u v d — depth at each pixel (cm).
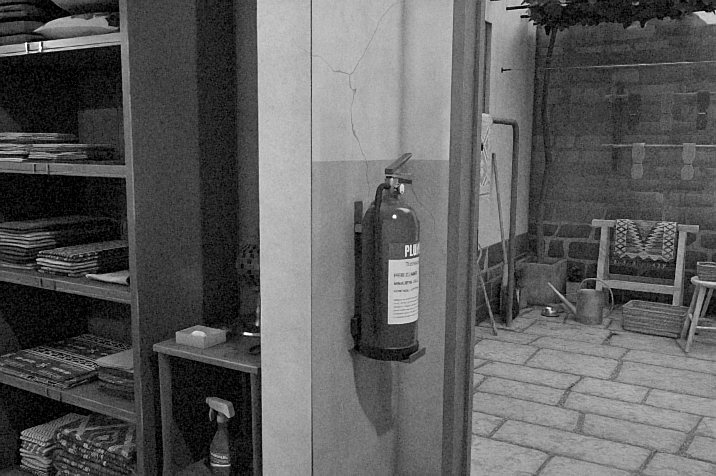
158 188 191.6
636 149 510.0
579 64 548.1
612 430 305.6
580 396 347.1
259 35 155.1
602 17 506.5
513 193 464.1
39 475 235.0
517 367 392.2
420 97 184.9
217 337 188.4
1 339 237.0
